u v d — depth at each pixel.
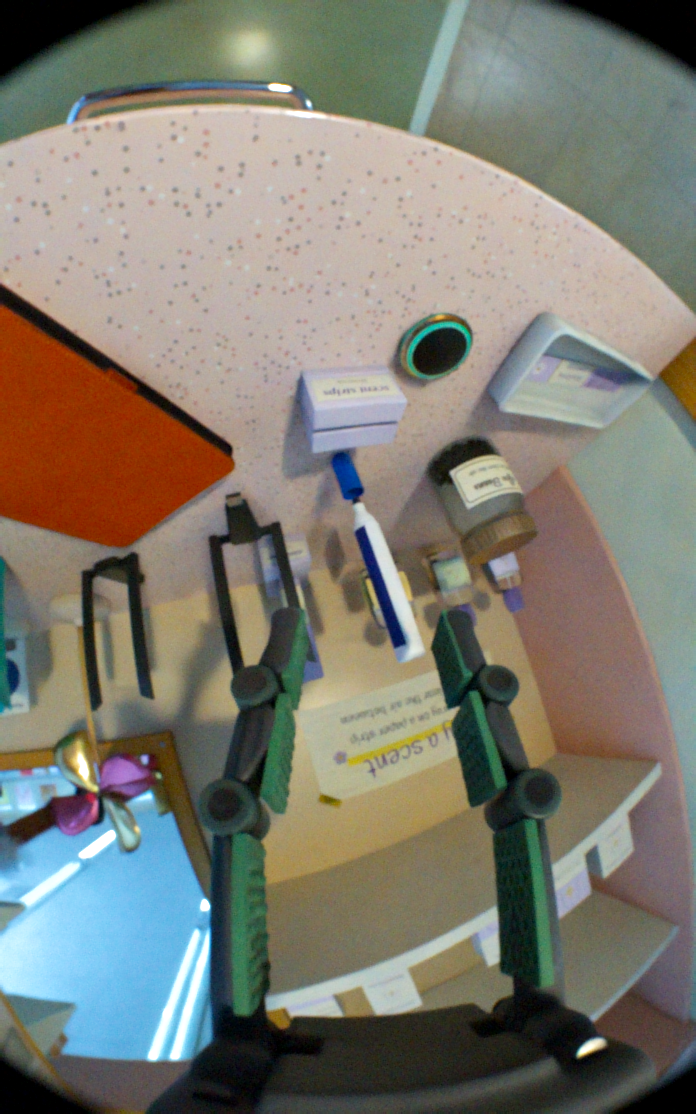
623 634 0.307
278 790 0.073
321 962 0.152
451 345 0.150
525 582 0.461
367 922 0.197
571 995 0.149
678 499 0.232
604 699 0.338
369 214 0.084
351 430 0.166
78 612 0.292
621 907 0.248
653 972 0.155
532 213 0.084
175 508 0.207
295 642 0.114
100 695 0.221
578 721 0.383
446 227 0.092
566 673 0.402
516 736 0.090
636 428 0.256
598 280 0.118
